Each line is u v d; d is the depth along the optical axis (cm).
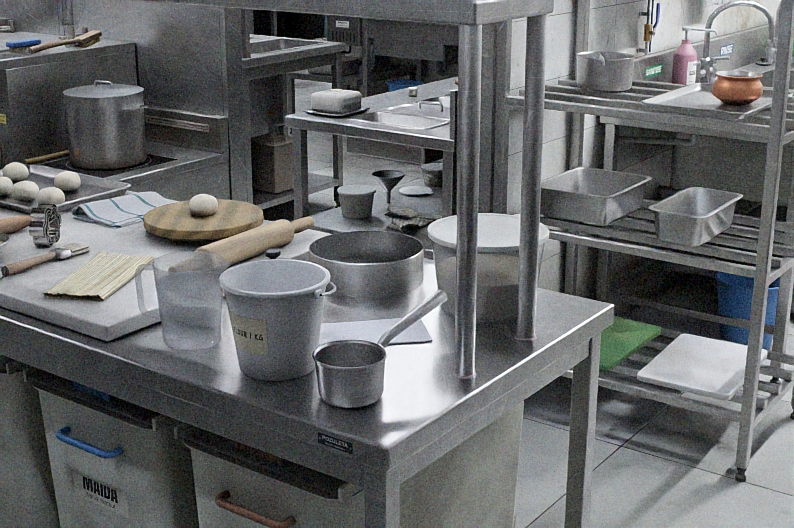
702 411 320.4
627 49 403.3
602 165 403.7
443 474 195.8
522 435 346.6
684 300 461.2
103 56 520.2
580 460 215.3
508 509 220.1
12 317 201.6
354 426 160.7
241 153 522.0
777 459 331.4
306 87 962.5
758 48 507.1
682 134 407.8
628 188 342.6
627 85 339.8
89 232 241.5
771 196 292.9
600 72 336.5
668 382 330.7
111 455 199.1
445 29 685.5
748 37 493.9
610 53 350.3
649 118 307.7
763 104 319.5
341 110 381.2
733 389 325.6
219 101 511.8
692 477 321.4
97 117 474.3
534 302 189.8
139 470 199.5
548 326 197.8
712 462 329.8
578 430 213.8
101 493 208.4
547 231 201.9
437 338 192.5
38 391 222.3
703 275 491.3
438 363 182.3
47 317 198.5
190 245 232.6
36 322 199.3
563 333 194.6
